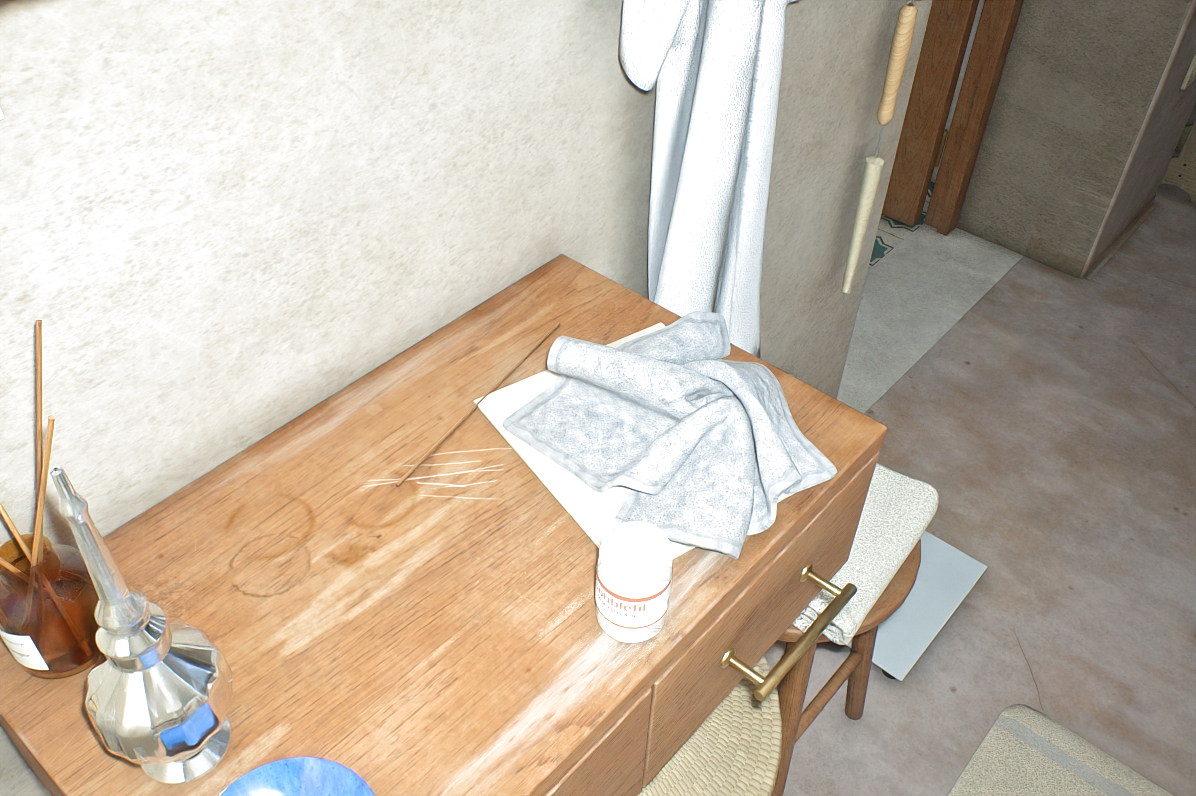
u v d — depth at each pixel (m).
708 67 0.914
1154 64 2.106
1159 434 2.061
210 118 0.651
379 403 0.848
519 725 0.637
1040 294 2.401
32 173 0.581
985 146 2.440
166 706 0.550
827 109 1.316
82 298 0.641
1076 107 2.254
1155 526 1.881
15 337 0.619
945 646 1.681
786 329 1.556
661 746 0.770
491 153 0.868
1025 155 2.386
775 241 1.381
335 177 0.751
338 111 0.725
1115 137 2.231
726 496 0.737
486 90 0.829
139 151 0.624
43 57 0.556
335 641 0.678
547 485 0.780
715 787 0.914
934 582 1.744
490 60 0.816
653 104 1.016
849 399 2.116
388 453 0.806
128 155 0.620
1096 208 2.337
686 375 0.778
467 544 0.741
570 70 0.896
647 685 0.678
